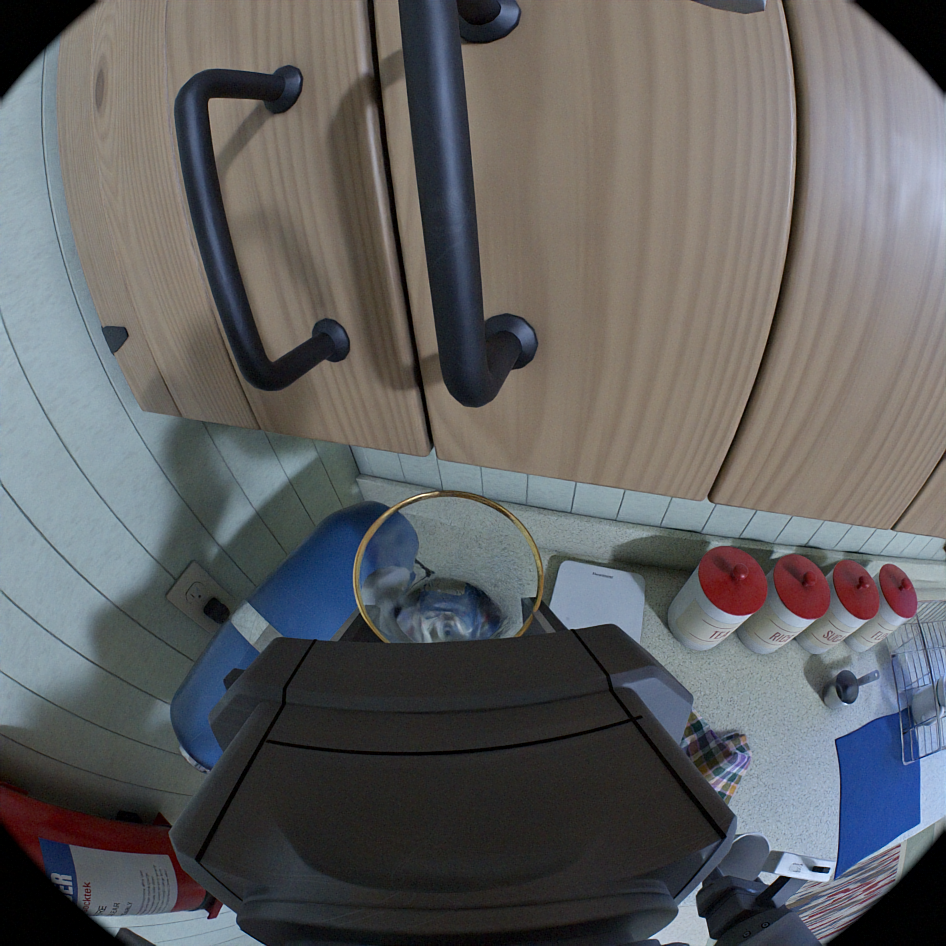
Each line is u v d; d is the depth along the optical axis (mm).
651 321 80
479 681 62
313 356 105
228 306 71
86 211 98
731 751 296
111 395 239
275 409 156
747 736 329
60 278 143
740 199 51
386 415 134
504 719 52
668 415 96
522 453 124
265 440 486
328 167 75
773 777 257
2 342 99
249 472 463
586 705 54
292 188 81
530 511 631
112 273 130
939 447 51
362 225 86
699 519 532
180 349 153
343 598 269
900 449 62
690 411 92
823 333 60
